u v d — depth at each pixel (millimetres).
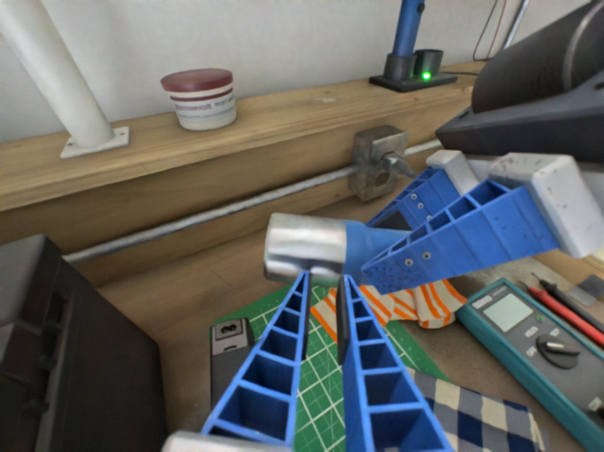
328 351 280
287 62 445
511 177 80
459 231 89
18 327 118
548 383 223
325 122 342
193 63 380
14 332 115
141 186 298
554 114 72
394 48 420
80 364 154
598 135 63
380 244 122
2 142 331
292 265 118
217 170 332
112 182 260
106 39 320
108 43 323
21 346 116
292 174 398
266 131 309
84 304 181
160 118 357
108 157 267
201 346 291
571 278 339
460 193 137
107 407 162
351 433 65
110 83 348
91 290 197
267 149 349
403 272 105
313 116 344
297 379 63
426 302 308
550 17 704
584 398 216
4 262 144
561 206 72
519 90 95
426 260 99
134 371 213
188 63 377
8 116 319
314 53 457
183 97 287
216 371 230
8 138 332
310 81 487
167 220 342
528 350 248
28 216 260
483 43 643
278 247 117
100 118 276
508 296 293
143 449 182
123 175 261
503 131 97
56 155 276
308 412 238
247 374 66
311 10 411
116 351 198
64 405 122
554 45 79
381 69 546
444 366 268
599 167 67
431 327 297
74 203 274
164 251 372
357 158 421
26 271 139
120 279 365
